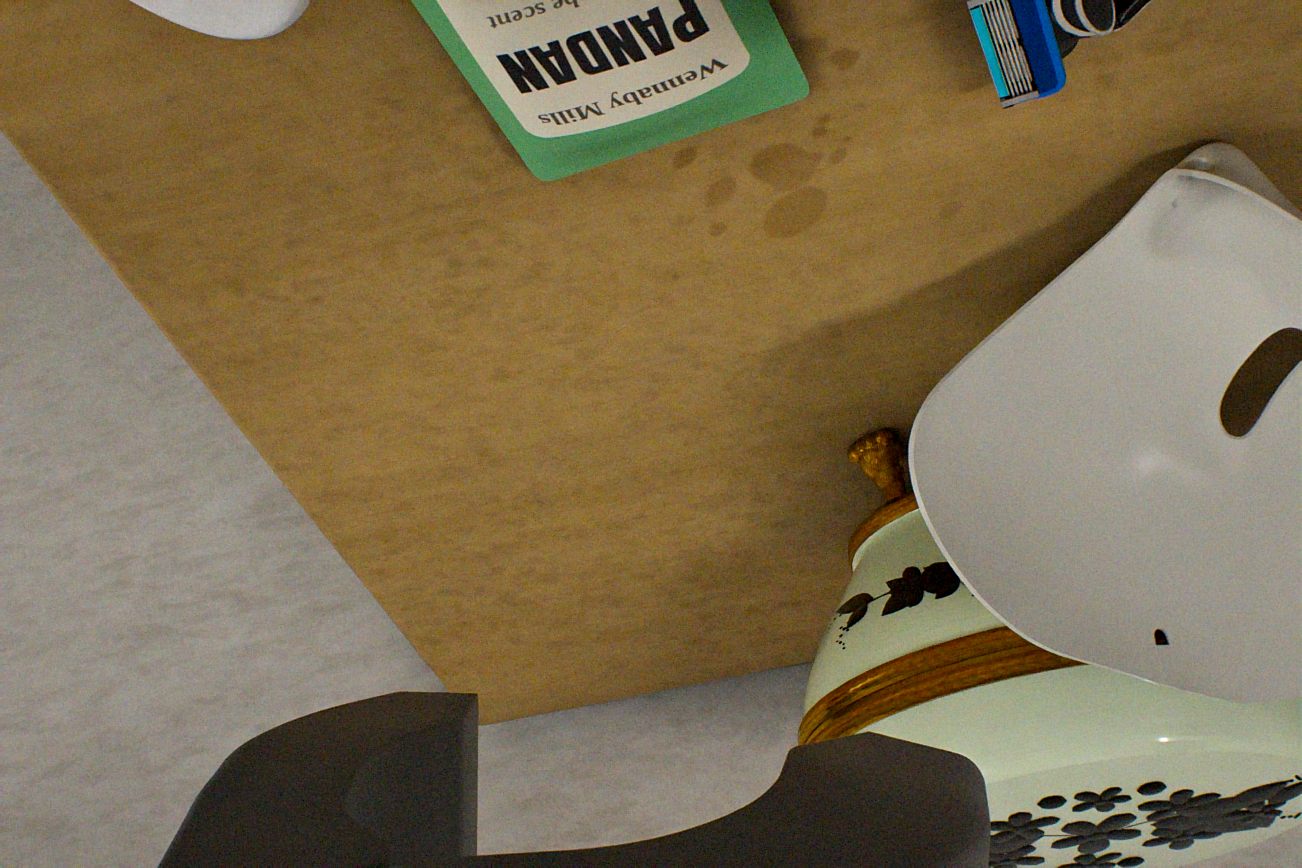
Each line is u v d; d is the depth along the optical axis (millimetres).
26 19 465
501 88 477
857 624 615
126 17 467
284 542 879
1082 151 538
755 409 626
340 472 634
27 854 835
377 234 540
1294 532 577
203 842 226
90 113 492
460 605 713
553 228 544
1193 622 571
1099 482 572
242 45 478
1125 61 511
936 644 590
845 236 559
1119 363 564
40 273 987
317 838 228
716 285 572
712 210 544
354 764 250
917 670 589
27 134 496
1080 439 568
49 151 502
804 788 249
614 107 482
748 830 233
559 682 770
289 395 597
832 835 233
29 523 916
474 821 303
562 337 586
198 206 524
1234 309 548
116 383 943
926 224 558
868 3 485
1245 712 571
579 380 605
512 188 529
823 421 636
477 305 569
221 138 503
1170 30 503
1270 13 501
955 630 590
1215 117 532
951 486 548
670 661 764
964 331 602
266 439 615
